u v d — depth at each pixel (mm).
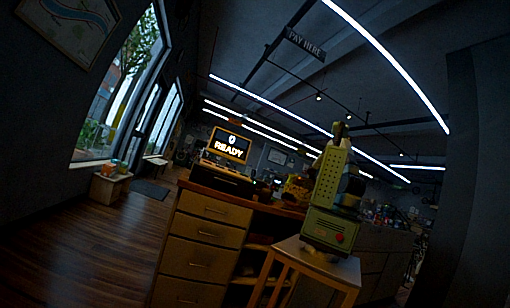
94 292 738
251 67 5134
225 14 3286
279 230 1645
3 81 470
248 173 11414
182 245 899
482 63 1543
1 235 566
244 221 1029
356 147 8763
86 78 1191
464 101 1761
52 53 739
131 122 2724
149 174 4601
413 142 5617
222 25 3655
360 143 7990
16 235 669
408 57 2623
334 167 821
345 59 3454
